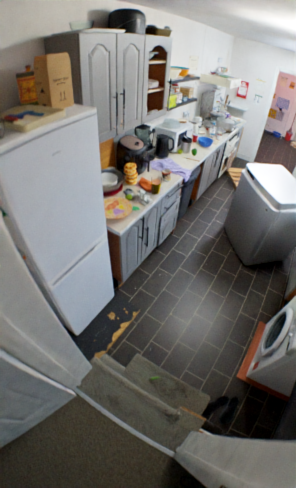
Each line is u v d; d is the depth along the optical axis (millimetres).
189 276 2497
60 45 974
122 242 1818
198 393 1493
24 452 943
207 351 1920
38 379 766
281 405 1514
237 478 373
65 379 1115
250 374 1640
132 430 1142
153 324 2097
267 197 2061
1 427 770
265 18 1064
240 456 472
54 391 962
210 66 2921
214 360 1859
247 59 3270
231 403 1561
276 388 1554
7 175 763
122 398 1294
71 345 996
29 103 1018
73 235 1279
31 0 762
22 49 933
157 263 2602
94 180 1221
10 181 787
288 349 1197
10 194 813
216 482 447
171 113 2671
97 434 1109
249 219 2361
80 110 956
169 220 2498
